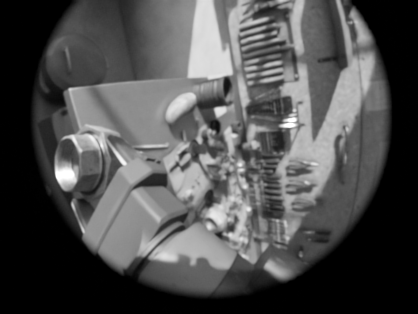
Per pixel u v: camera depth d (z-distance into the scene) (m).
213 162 0.660
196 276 0.085
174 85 0.544
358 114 0.721
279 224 1.053
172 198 0.150
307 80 0.800
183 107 0.496
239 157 1.053
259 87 0.924
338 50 0.681
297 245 1.060
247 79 0.944
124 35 1.333
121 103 0.369
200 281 0.083
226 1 0.879
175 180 0.507
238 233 0.802
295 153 0.921
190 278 0.084
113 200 0.127
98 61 0.720
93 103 0.311
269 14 0.799
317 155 0.864
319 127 0.827
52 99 0.761
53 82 0.578
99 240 0.118
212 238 0.119
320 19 0.698
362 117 0.714
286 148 0.939
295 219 1.020
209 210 0.609
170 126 0.510
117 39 1.272
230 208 0.703
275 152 0.973
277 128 0.935
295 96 0.847
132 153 0.169
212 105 0.632
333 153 0.821
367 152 0.733
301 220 1.001
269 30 0.804
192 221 0.547
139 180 0.132
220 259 0.100
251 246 1.164
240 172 1.010
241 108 1.023
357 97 0.707
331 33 0.693
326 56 0.731
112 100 0.349
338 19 0.583
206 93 0.610
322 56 0.739
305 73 0.796
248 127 1.016
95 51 0.707
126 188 0.127
